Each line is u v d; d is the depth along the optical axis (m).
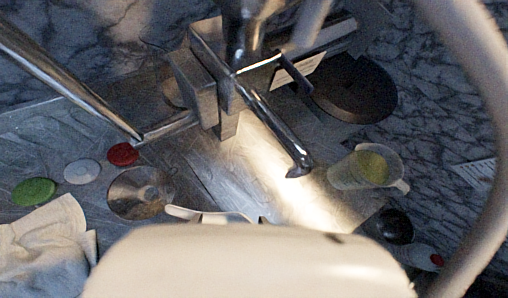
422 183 1.101
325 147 0.600
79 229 0.432
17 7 0.332
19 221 0.425
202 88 0.236
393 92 0.780
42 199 0.437
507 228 0.062
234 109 0.276
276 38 0.258
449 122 0.841
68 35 0.394
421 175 1.078
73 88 0.139
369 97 0.745
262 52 0.220
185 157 0.515
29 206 0.439
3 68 0.391
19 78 0.417
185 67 0.241
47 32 0.375
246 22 0.180
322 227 0.518
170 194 0.442
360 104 0.730
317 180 0.551
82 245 0.425
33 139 0.485
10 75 0.406
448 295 0.064
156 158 0.513
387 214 1.411
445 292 0.065
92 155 0.492
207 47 0.213
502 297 1.145
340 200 0.551
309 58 0.277
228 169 0.522
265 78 0.245
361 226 1.443
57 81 0.129
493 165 0.785
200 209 0.488
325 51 0.285
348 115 0.716
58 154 0.481
